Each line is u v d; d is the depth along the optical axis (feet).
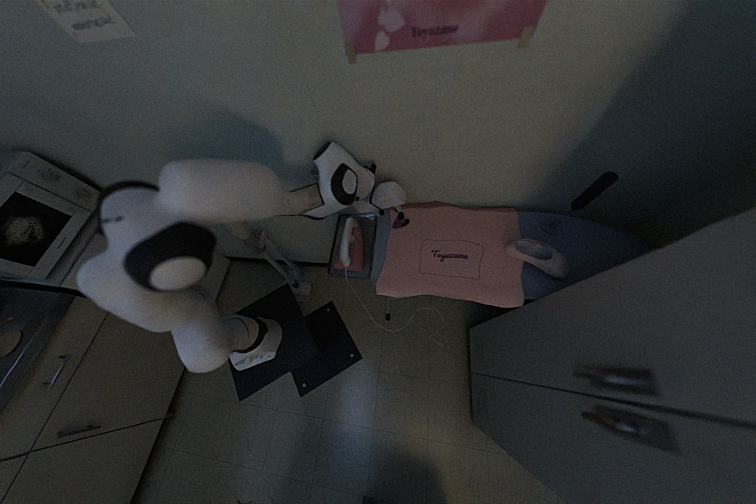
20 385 2.743
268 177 1.365
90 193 3.253
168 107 2.122
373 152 2.295
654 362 1.197
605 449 1.436
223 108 2.059
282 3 1.373
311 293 5.372
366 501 3.637
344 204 1.928
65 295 3.014
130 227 1.037
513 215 2.632
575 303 1.768
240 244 5.033
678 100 1.567
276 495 3.980
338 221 3.012
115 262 1.142
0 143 2.906
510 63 1.498
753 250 0.884
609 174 1.823
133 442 3.987
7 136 2.768
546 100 1.670
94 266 1.127
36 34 1.698
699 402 1.009
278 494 3.982
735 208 1.980
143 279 1.016
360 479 3.913
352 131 2.107
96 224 3.319
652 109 1.637
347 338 4.846
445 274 2.465
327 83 1.754
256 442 4.341
